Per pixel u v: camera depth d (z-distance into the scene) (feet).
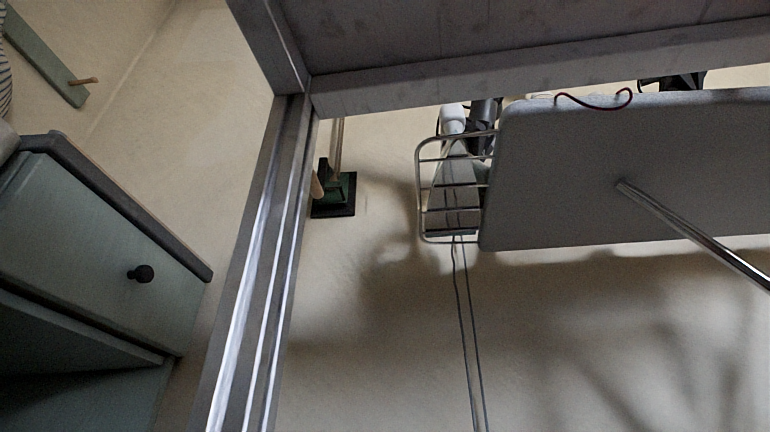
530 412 2.302
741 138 1.836
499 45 1.337
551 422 2.269
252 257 0.962
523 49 1.337
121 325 1.910
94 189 1.799
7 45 3.079
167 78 4.313
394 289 2.779
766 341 2.529
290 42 1.216
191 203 3.265
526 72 1.303
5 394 2.235
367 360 2.490
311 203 3.249
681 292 2.737
